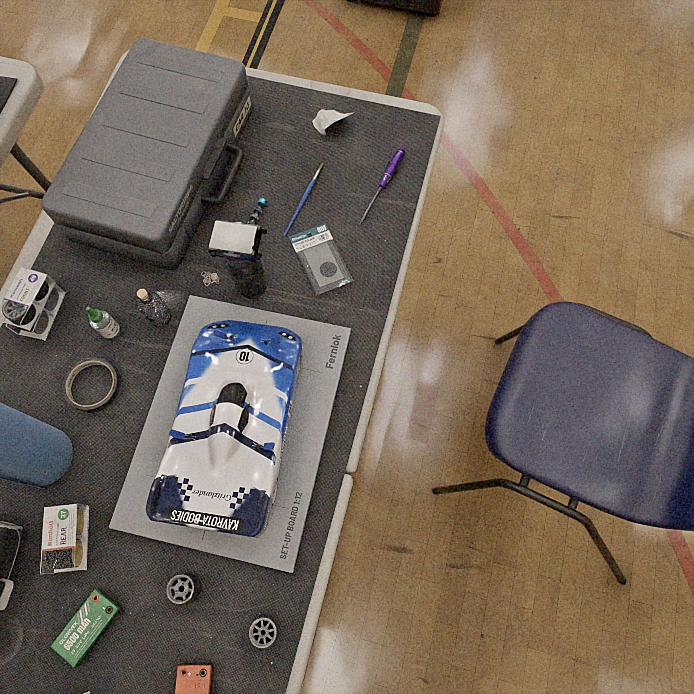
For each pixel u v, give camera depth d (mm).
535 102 2120
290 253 1073
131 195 990
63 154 2062
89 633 840
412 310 1840
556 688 1476
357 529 1614
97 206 984
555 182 2000
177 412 906
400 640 1517
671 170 2012
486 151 2048
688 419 1246
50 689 833
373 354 1003
